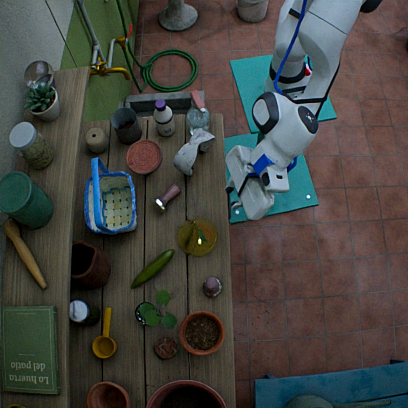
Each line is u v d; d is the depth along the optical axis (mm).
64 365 782
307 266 2073
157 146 1270
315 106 975
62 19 1269
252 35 2593
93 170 1100
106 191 1308
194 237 1170
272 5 2689
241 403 1858
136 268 1241
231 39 2587
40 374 757
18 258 863
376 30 2592
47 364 764
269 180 930
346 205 2172
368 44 2547
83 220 1300
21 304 828
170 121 1309
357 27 2603
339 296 2011
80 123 974
